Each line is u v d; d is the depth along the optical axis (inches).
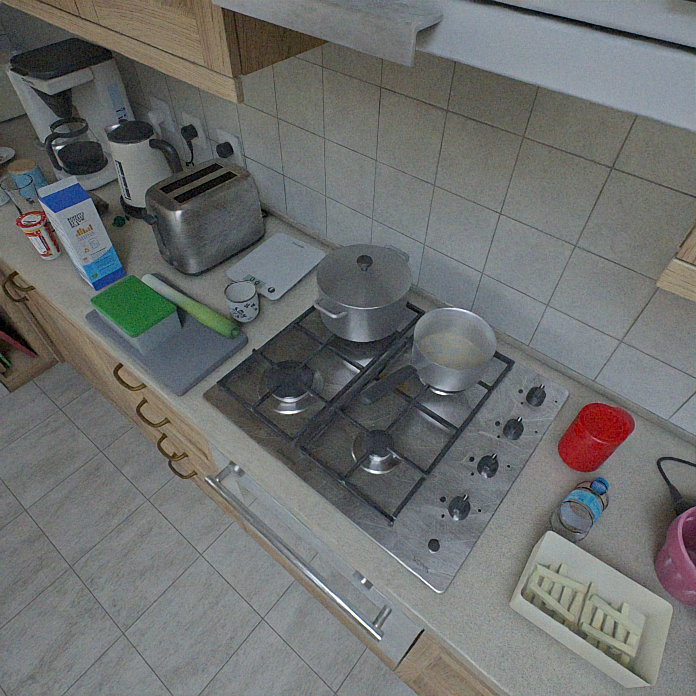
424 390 37.73
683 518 28.12
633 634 27.97
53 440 75.21
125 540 65.62
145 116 60.63
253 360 41.09
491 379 40.28
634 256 31.36
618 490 34.38
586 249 33.21
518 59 11.90
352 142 41.12
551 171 31.56
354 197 44.96
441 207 39.11
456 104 33.05
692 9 9.36
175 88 52.98
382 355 40.81
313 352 39.99
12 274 54.10
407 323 44.25
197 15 25.59
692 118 10.37
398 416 36.12
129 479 71.30
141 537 65.92
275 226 53.82
